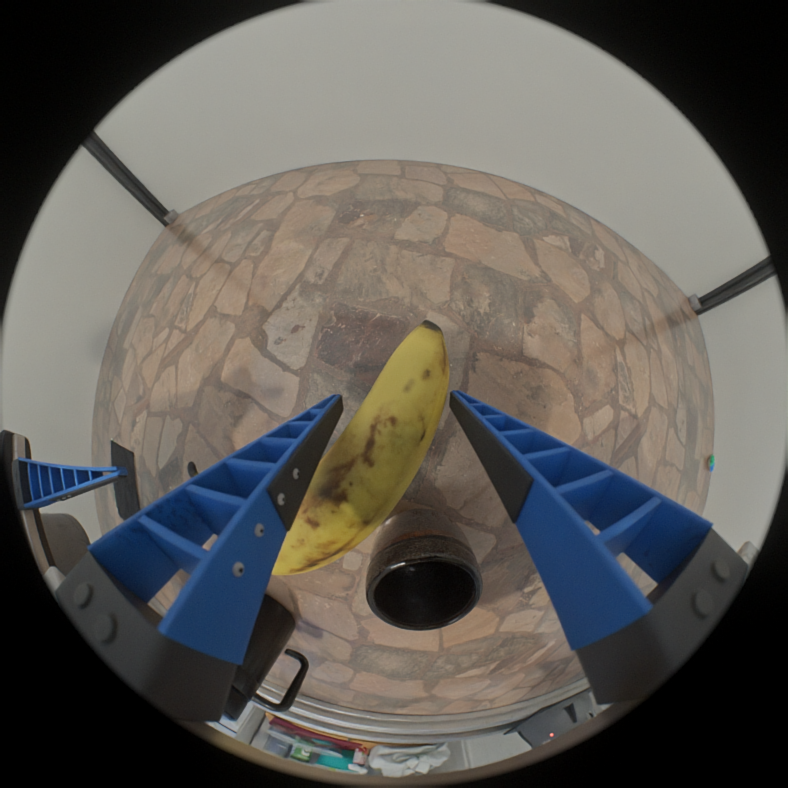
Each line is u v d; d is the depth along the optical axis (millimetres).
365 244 229
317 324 212
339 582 165
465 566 90
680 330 192
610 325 200
